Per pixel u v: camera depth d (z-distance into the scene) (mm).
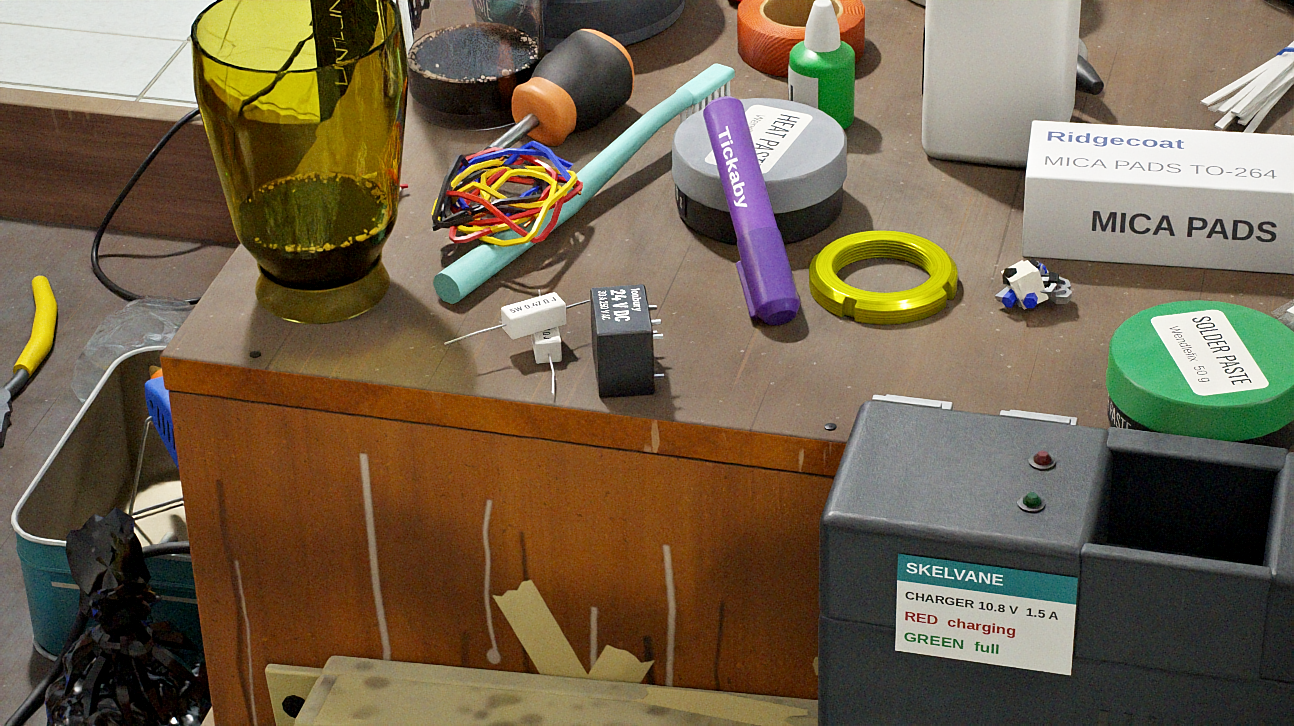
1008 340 1121
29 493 1443
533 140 1261
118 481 1557
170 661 1330
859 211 1204
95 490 1527
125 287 1747
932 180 1224
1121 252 1162
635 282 1163
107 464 1540
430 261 1180
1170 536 1035
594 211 1210
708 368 1110
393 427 1119
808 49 1244
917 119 1268
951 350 1116
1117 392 1050
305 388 1118
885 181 1224
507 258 1167
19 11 2143
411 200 1221
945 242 1182
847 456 1021
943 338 1123
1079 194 1151
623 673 1157
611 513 1114
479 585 1151
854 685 1027
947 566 988
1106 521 1028
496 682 1162
